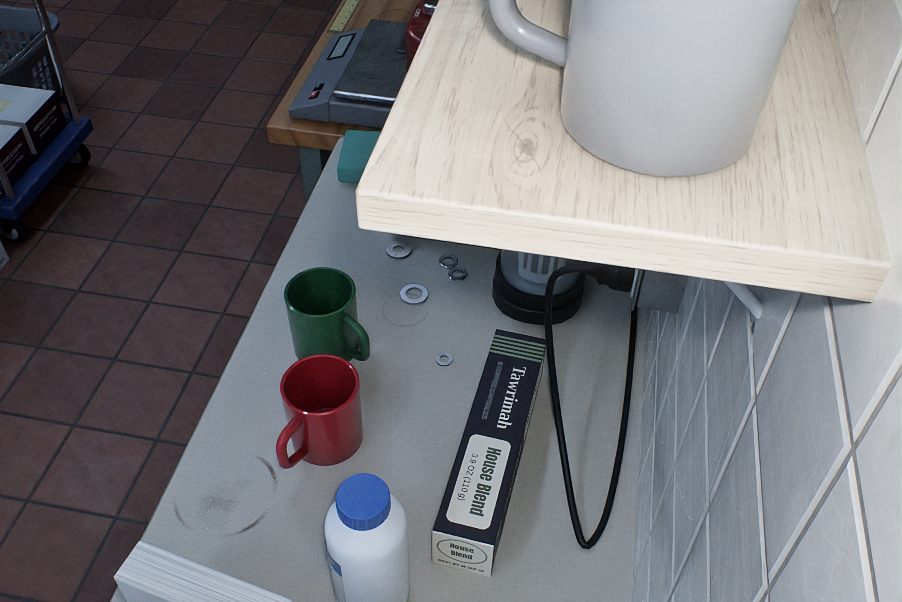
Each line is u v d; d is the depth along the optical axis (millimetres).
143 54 3254
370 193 325
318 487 925
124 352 2226
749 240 310
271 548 874
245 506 907
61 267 2441
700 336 677
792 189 331
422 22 1022
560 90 376
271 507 907
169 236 2542
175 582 711
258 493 918
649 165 328
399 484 930
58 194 2666
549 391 1023
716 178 335
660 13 286
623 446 963
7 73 2713
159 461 1998
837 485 323
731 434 515
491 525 831
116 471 1977
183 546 873
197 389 2148
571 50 330
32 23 2943
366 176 331
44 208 2618
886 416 287
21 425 2060
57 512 1900
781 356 430
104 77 3136
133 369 2188
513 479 908
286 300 985
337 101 1427
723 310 599
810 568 339
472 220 324
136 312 2326
